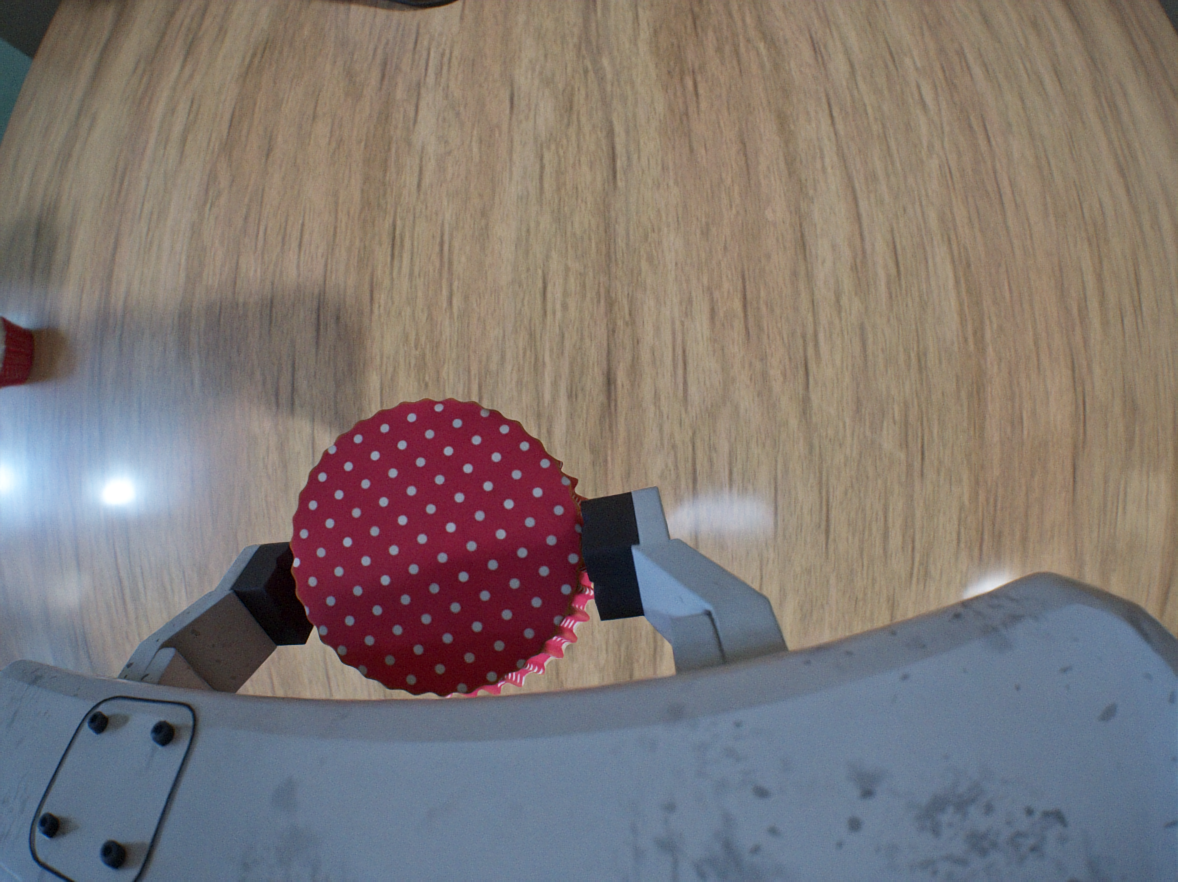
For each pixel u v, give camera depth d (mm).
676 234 262
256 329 274
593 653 261
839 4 259
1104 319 246
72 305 285
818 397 258
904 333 255
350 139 273
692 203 262
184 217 279
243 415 274
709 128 262
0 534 290
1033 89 250
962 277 254
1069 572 246
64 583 283
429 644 80
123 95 288
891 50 257
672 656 259
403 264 269
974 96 253
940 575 252
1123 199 245
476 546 86
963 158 254
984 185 253
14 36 447
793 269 259
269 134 277
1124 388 245
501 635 82
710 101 262
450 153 269
